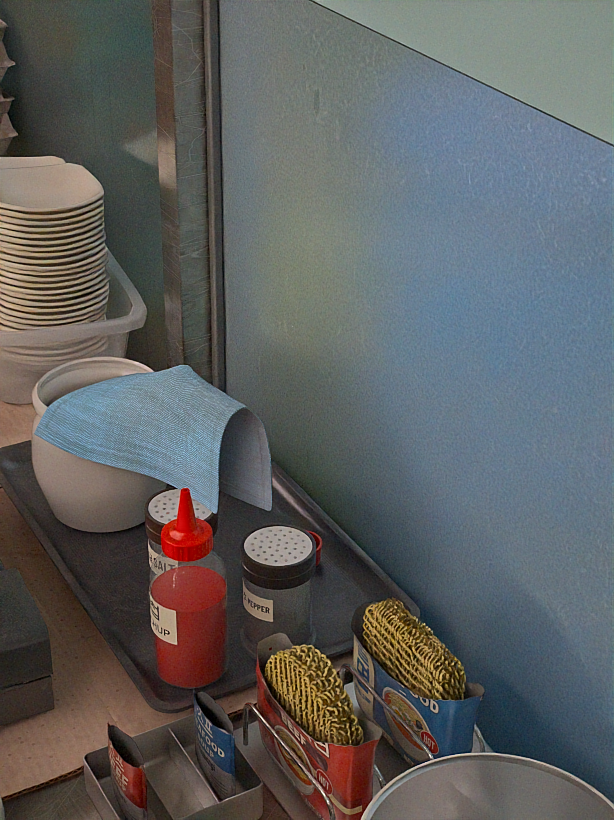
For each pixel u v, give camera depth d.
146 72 1.976
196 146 1.491
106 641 1.259
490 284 1.401
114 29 1.916
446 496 1.548
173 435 1.276
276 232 1.903
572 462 1.450
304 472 1.934
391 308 1.539
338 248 4.097
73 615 1.313
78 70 2.054
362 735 1.076
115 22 1.912
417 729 1.122
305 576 1.215
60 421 1.344
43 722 1.192
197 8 1.421
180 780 1.141
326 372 1.897
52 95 2.192
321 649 1.268
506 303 1.395
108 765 1.136
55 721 1.193
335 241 4.139
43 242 1.574
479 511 1.526
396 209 1.511
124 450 1.307
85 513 1.393
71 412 1.343
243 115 1.502
